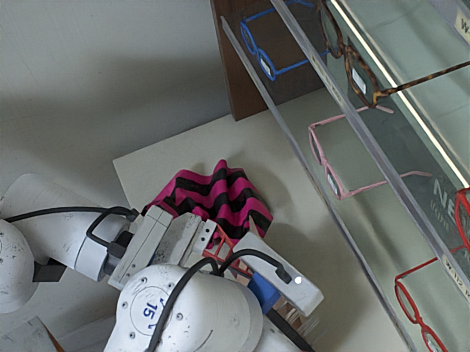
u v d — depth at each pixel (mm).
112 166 1569
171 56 1403
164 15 1325
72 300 1885
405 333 878
